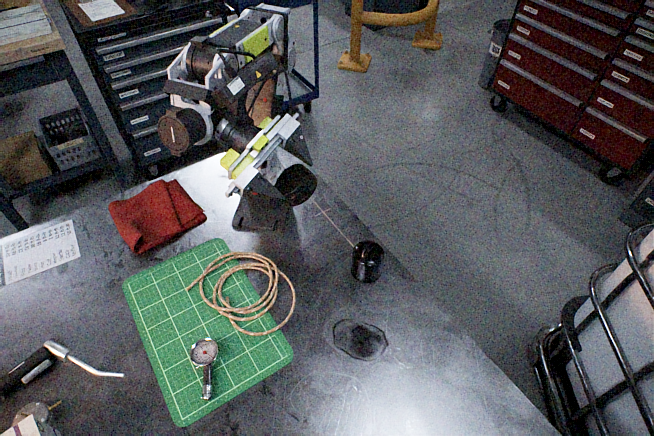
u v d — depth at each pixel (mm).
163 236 982
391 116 2815
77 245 984
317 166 2493
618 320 1230
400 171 2462
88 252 972
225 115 705
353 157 2545
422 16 2946
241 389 764
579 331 1392
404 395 759
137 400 755
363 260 864
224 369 788
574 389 1458
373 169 2474
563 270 2005
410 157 2543
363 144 2625
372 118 2801
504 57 2549
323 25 3696
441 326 847
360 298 890
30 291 904
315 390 765
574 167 2478
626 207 2116
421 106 2889
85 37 1710
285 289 905
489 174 2442
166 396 756
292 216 1042
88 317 863
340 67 3199
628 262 1146
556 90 2330
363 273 883
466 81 3094
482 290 1935
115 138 2673
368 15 2941
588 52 2127
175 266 941
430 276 1985
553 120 2448
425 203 2294
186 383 771
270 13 838
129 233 955
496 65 2620
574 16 2086
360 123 2766
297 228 1016
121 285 913
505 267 2017
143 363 800
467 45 3450
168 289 902
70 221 1032
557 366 1600
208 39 691
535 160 2520
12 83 1698
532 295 1916
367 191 2355
